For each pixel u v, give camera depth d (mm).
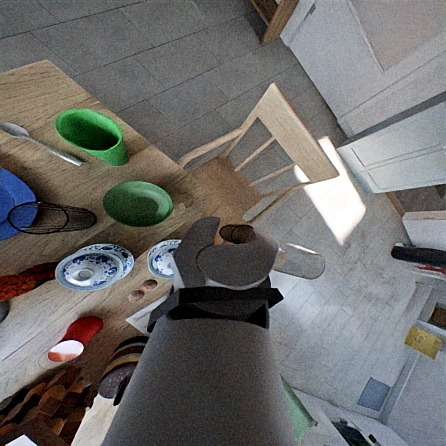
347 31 1121
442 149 1157
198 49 1088
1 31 745
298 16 1182
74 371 293
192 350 52
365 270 1908
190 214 381
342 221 1719
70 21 835
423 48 1009
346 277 1776
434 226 1944
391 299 2158
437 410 1945
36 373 286
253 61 1250
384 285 2080
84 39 859
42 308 287
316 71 1398
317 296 1609
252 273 84
